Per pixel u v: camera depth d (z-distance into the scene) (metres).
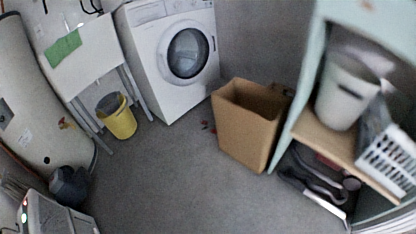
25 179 0.298
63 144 0.540
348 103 0.366
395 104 0.406
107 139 1.029
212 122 1.048
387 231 0.277
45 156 0.416
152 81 0.758
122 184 0.773
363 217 0.441
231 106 0.556
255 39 0.812
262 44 0.808
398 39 0.090
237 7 0.704
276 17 0.618
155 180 0.789
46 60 0.285
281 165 0.801
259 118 0.496
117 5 0.409
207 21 0.791
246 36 0.835
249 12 0.689
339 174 0.714
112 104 0.885
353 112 0.379
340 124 0.445
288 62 0.779
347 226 0.498
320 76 0.691
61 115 0.533
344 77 0.326
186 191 0.744
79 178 0.544
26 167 0.320
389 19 0.081
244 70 1.057
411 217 0.164
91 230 0.482
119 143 0.989
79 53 0.438
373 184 0.322
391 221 0.255
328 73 0.387
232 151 0.801
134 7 0.428
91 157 0.788
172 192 0.742
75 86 0.510
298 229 0.570
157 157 0.890
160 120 1.107
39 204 0.228
